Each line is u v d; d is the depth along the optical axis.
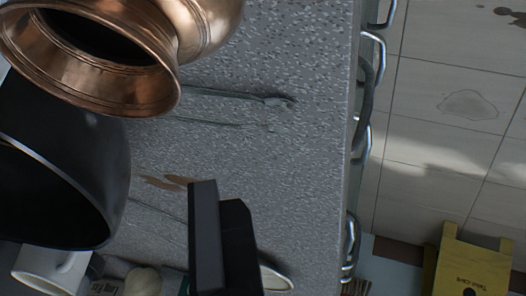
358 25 0.422
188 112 0.531
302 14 0.383
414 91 2.050
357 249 1.488
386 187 2.629
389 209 2.782
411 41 1.864
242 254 0.142
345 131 0.475
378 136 2.336
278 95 0.465
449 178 2.410
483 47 1.787
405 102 2.114
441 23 1.765
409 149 2.339
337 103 0.448
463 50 1.823
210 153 0.581
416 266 2.937
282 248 0.719
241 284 0.135
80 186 0.477
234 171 0.595
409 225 2.844
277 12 0.390
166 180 0.668
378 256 2.989
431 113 2.116
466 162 2.285
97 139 0.496
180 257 0.878
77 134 0.478
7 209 0.703
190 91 0.498
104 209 0.504
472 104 2.007
